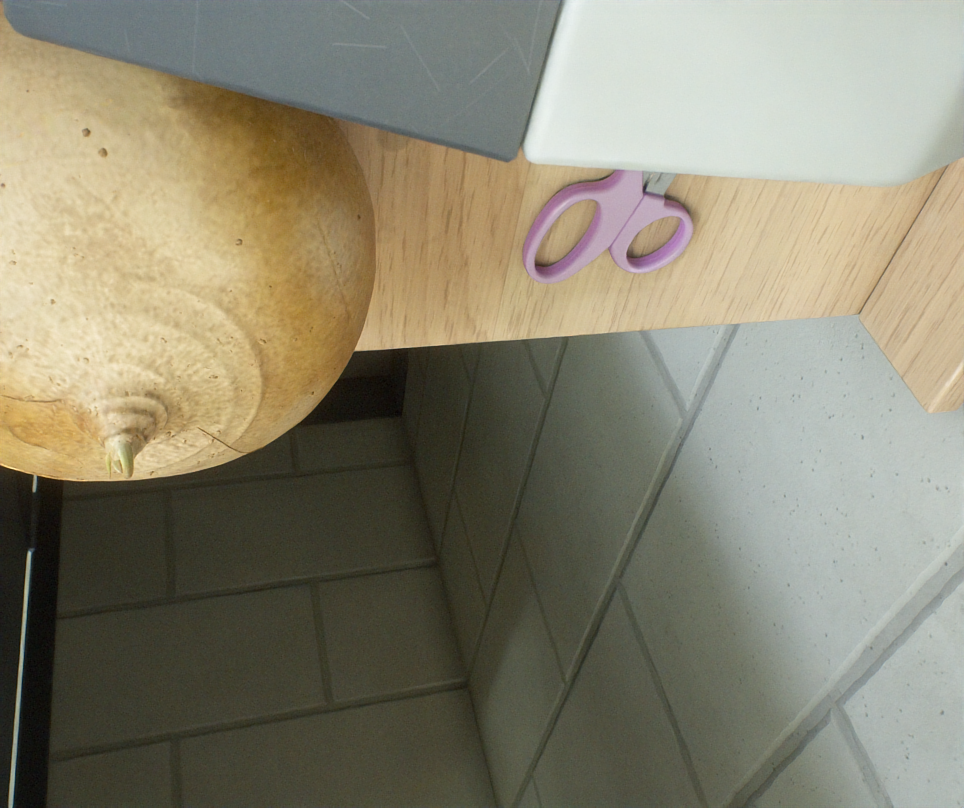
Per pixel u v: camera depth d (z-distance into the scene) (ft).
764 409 1.836
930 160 0.634
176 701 4.219
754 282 1.343
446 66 0.531
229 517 4.884
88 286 0.678
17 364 0.692
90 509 4.806
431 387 4.670
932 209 1.290
